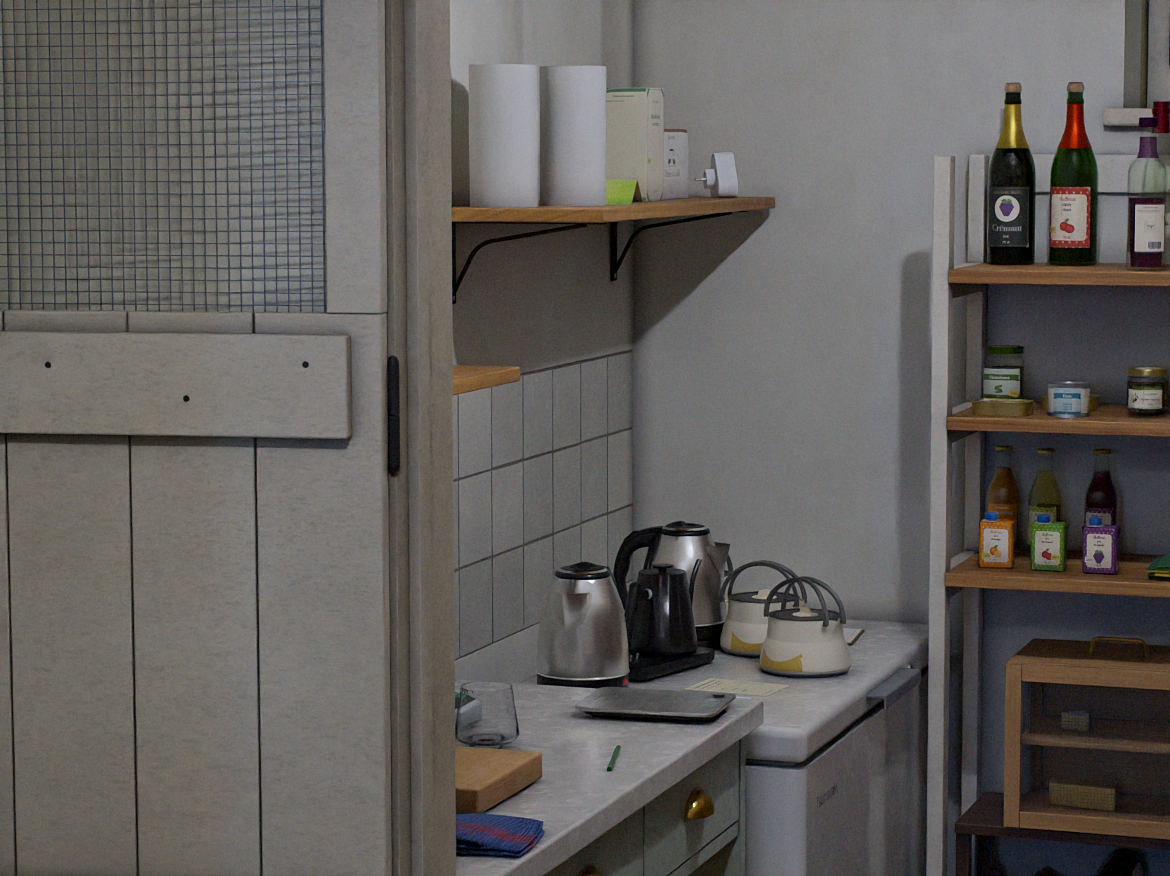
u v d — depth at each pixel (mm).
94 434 2799
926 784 5316
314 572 2790
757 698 4719
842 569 5518
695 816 4193
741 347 5543
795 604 5097
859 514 5496
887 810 5025
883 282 5435
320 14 2745
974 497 5363
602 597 4653
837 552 5518
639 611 4973
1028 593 5400
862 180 5429
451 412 2936
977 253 5316
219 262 2848
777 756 4484
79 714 2851
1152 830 5031
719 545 5181
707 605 5155
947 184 5023
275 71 2807
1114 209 5274
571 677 4641
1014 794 5109
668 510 5626
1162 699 5265
